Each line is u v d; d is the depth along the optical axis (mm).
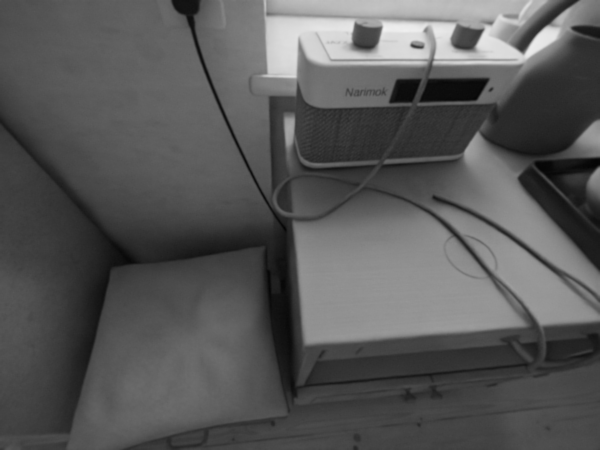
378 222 313
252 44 386
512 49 308
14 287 430
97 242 635
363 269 273
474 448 806
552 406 885
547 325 249
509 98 384
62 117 446
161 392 440
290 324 681
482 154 407
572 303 264
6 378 413
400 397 875
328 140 323
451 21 652
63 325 526
